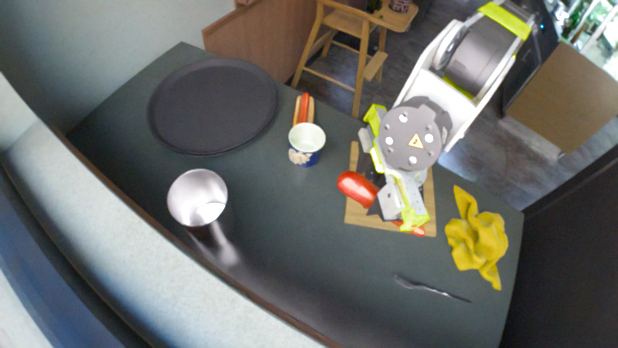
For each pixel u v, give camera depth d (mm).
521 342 462
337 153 683
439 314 497
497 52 208
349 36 2525
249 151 665
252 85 762
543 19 1798
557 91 1625
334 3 1414
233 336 249
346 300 506
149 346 229
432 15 3040
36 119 366
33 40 473
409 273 541
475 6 3502
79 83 659
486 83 217
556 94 1645
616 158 418
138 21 734
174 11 837
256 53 1448
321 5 1490
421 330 480
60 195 305
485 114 2150
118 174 602
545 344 394
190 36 974
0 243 215
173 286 269
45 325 185
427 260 557
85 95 697
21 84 496
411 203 309
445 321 489
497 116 2159
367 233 582
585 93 1479
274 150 672
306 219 588
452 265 554
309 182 635
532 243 619
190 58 835
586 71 1378
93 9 579
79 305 202
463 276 541
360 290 518
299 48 1890
